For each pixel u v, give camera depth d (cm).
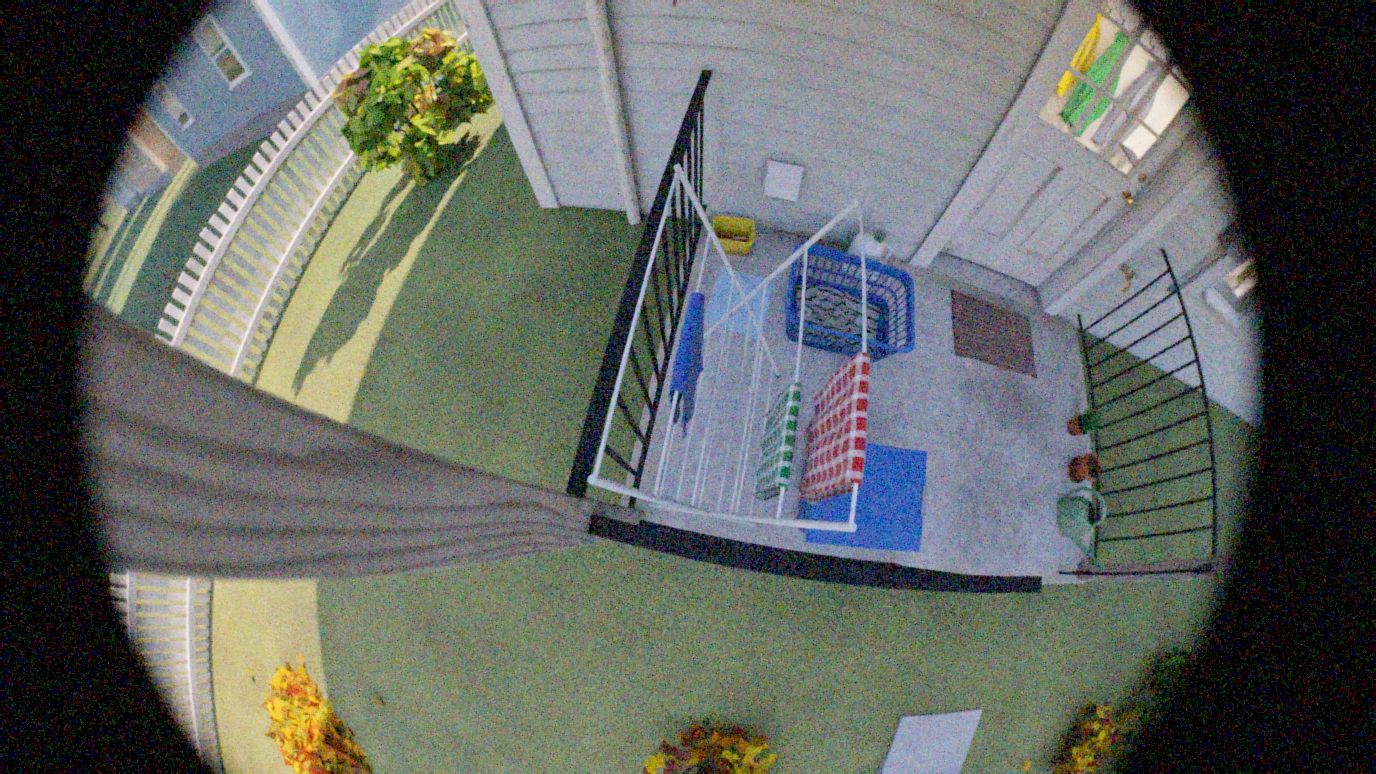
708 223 92.7
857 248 170.1
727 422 168.4
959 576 65.1
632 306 89.0
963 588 64.1
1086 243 134.6
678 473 162.5
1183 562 61.8
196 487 8.2
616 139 154.7
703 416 169.8
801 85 119.7
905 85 104.2
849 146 139.0
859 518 122.8
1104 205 110.0
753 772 106.8
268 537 12.0
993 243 169.7
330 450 16.2
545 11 105.0
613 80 127.0
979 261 186.3
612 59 118.9
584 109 150.3
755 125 143.3
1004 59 75.7
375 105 185.1
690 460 164.0
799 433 165.0
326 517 16.0
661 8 101.0
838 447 61.8
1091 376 152.1
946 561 141.3
